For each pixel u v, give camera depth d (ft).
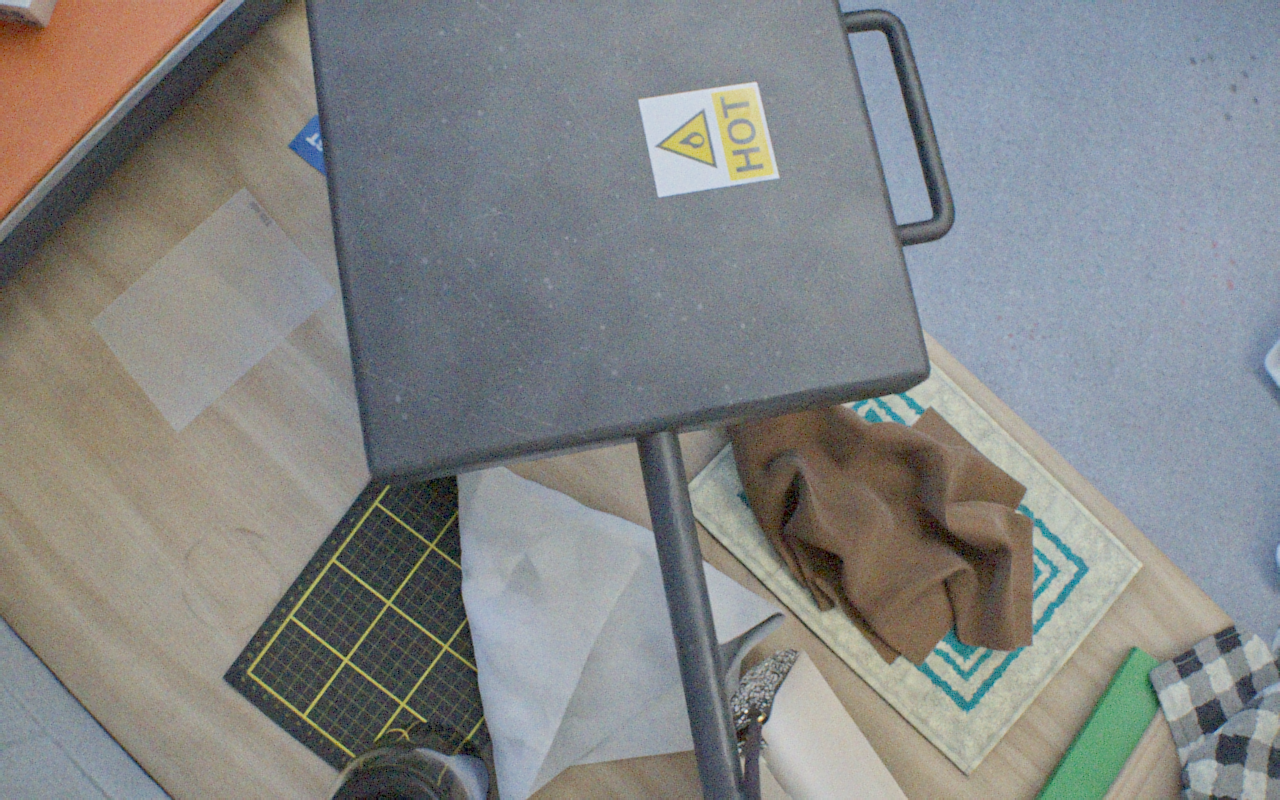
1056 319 5.592
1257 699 2.496
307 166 2.716
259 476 2.589
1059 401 5.522
